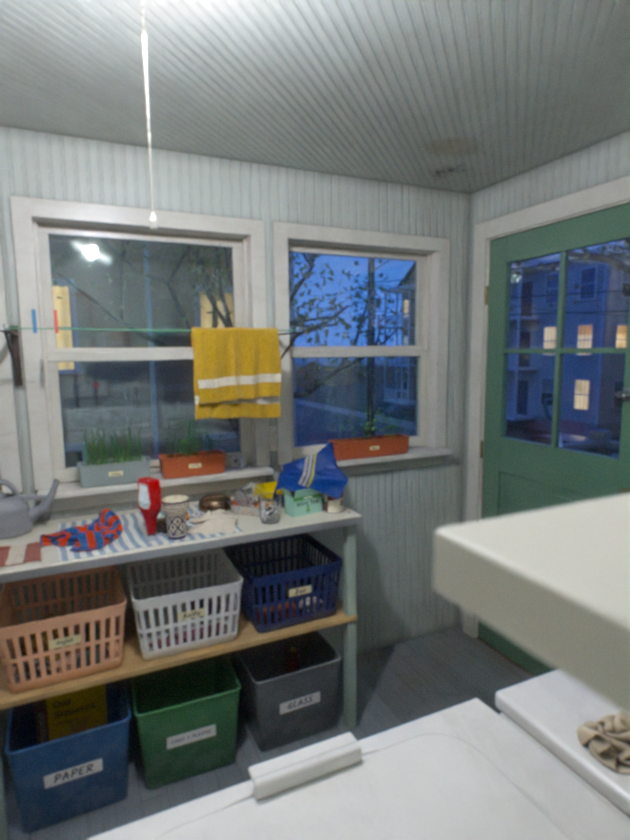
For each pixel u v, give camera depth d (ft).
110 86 4.984
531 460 7.802
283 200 7.275
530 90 5.148
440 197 8.338
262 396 6.449
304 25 4.083
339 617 6.731
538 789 2.348
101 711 6.622
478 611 0.437
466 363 8.932
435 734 2.664
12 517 5.859
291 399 7.901
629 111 5.628
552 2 3.844
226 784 6.117
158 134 6.090
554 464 7.428
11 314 6.082
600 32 4.215
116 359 6.808
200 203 6.817
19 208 5.955
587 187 6.664
